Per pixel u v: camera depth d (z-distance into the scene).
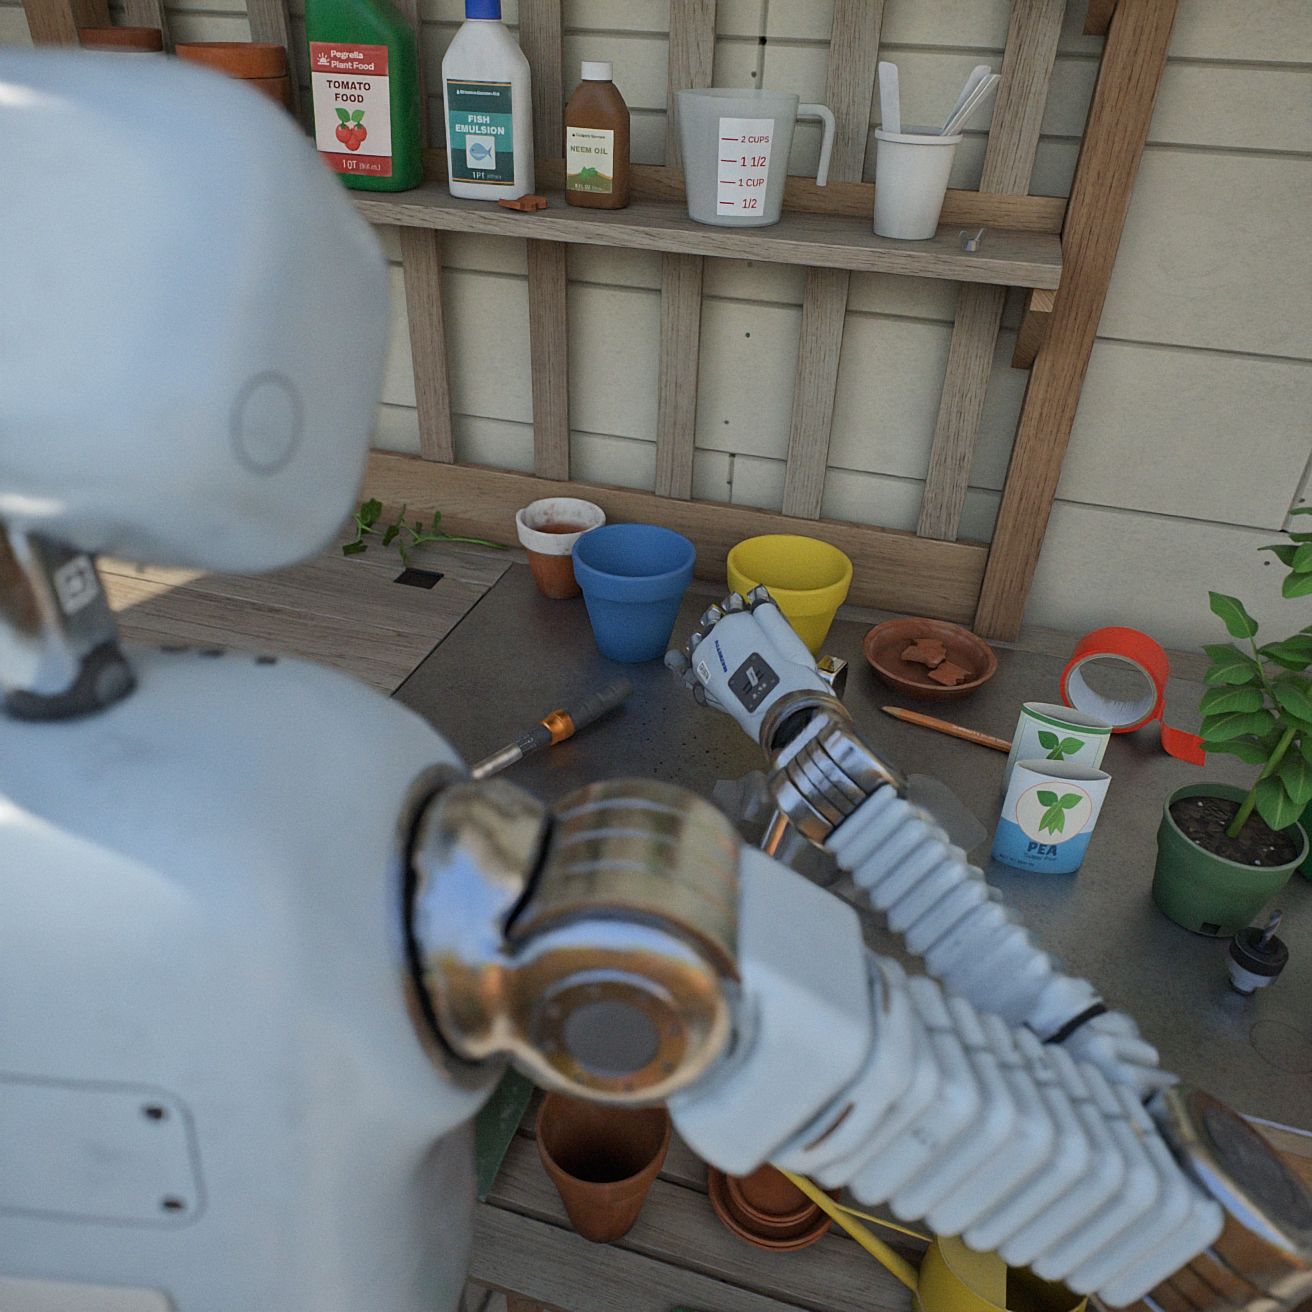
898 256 0.902
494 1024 0.358
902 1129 0.395
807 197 1.035
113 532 0.293
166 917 0.294
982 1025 0.451
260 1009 0.303
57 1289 0.342
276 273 0.282
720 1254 1.255
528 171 1.028
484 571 1.292
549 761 0.984
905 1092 0.386
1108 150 0.917
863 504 1.231
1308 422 1.047
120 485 0.270
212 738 0.339
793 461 1.182
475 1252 1.248
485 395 1.303
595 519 1.238
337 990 0.321
